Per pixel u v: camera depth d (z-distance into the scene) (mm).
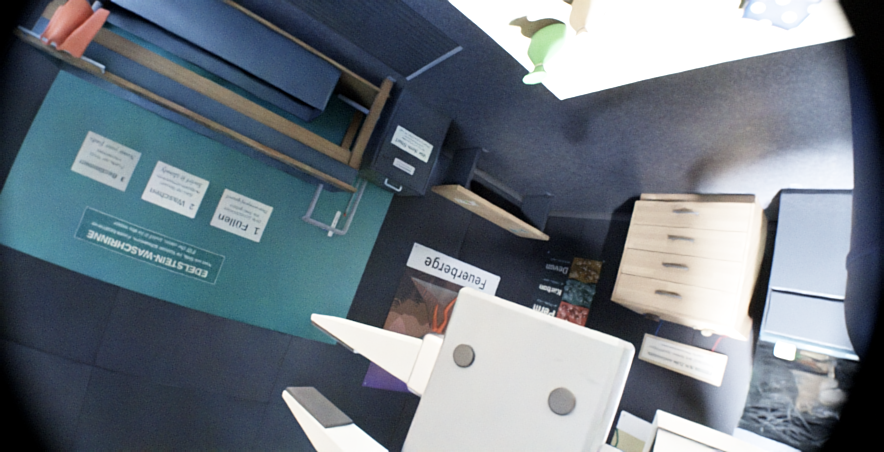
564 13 437
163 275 2025
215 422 2202
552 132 2193
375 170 2224
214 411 2201
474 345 89
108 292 1862
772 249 2011
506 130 2403
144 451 1945
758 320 1936
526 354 81
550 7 436
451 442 83
